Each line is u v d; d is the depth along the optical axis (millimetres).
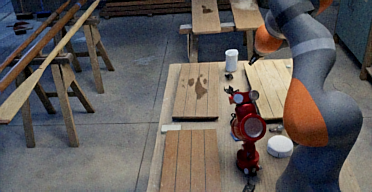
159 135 1533
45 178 2369
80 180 2324
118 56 3977
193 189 1201
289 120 954
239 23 2577
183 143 1416
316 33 965
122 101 3133
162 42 4215
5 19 5644
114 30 4710
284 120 982
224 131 1516
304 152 1064
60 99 2508
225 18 4722
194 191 1193
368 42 2882
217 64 1990
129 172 2346
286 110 973
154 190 1261
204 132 1465
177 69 2060
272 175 1273
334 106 906
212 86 1784
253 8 2832
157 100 3094
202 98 1695
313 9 1006
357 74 3165
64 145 2662
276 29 1219
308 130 918
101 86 3258
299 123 928
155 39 4316
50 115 3040
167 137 1458
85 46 4315
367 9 2835
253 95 1186
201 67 1976
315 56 954
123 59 3897
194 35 2688
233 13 2775
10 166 2503
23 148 2673
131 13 5085
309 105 921
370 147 2330
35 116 3048
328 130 904
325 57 950
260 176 1274
